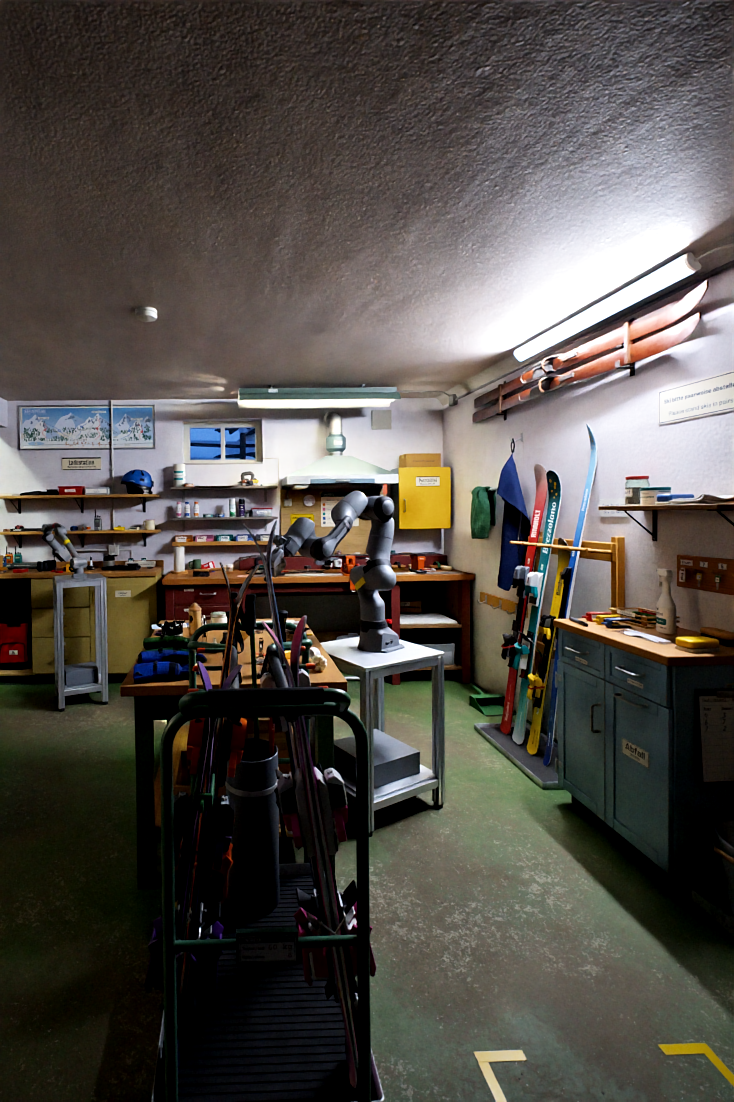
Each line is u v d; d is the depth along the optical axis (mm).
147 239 1871
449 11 1028
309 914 1121
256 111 1279
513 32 1076
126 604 4091
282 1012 1261
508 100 1255
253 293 2346
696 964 1544
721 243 1939
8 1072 1269
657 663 1835
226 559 4567
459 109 1281
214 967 1113
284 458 4564
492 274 2186
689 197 1658
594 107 1280
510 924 1701
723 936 1643
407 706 3596
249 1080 1111
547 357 3091
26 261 2023
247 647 2307
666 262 2098
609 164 1494
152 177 1526
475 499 3794
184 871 1097
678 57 1140
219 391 4244
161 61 1134
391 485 4555
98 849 2107
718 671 1790
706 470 2076
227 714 993
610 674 2065
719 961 1553
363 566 2457
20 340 2940
